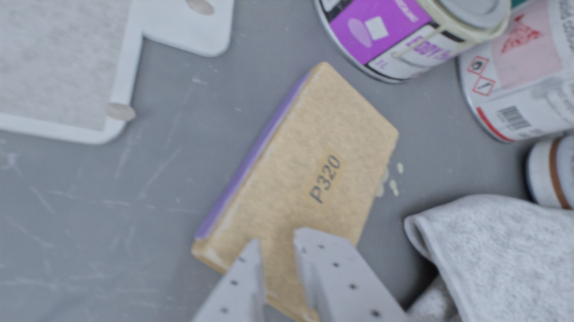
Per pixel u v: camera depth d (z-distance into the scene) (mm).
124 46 137
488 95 256
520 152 299
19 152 115
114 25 137
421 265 202
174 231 135
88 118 124
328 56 204
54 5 127
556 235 186
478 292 164
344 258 93
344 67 209
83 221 120
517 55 235
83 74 127
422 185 220
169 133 143
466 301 159
